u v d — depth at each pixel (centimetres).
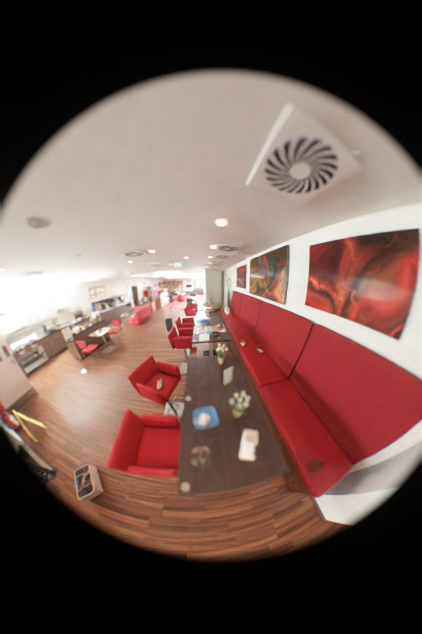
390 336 29.9
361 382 43.6
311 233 96.0
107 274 335.2
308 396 91.9
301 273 128.6
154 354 286.2
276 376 139.1
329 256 78.5
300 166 23.5
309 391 92.9
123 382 172.5
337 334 76.8
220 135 14.7
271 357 182.6
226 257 310.6
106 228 67.9
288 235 122.8
